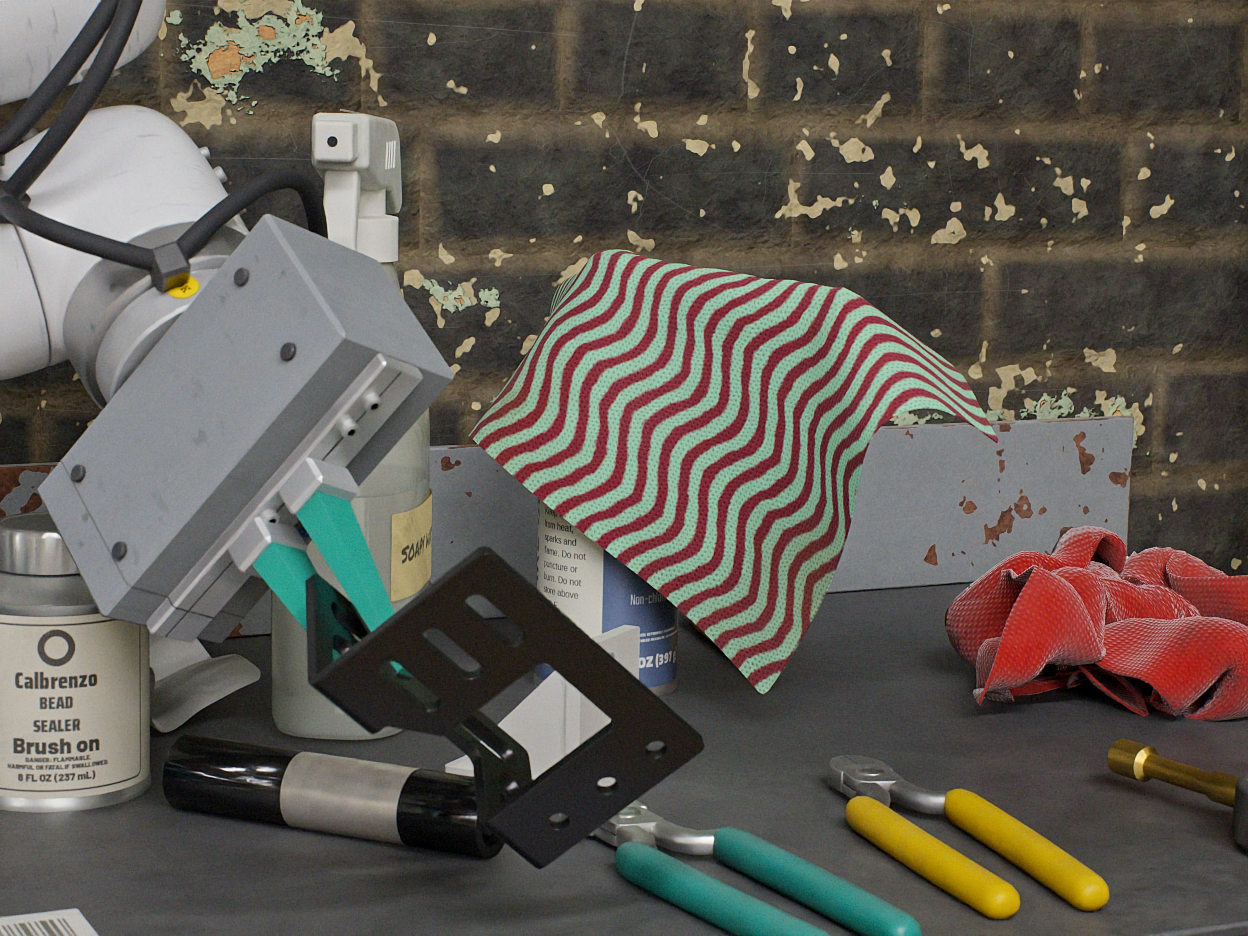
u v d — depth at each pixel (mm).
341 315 830
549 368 1130
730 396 1094
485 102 1293
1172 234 1485
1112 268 1467
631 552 1121
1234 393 1519
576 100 1313
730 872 907
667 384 1110
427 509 1095
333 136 1025
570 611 1148
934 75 1402
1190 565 1225
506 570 757
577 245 1329
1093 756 1073
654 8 1324
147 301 874
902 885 897
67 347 900
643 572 1120
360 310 846
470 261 1305
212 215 884
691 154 1347
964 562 1428
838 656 1246
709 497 1104
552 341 1135
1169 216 1481
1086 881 871
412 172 1283
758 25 1353
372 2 1262
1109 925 860
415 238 1289
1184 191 1482
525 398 1131
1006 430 1427
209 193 913
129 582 855
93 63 868
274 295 843
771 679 1088
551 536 1151
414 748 1061
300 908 858
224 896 869
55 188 901
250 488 850
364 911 856
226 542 857
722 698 1157
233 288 856
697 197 1351
